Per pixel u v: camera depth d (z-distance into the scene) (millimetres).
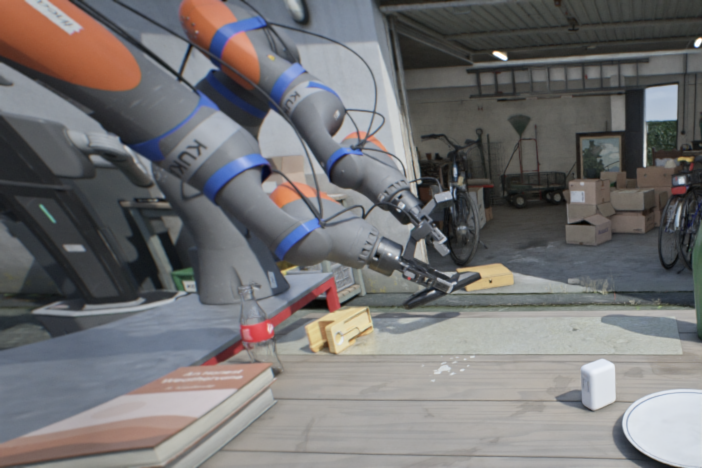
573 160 10591
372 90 3591
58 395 976
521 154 10532
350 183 1195
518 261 5043
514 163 10737
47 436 665
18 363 1129
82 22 767
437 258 5318
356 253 1002
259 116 1347
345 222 987
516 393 839
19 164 2908
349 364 985
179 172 854
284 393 880
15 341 3407
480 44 5048
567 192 6157
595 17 4149
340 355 1030
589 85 10055
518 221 7540
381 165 1216
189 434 668
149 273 3901
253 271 1511
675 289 3893
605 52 7369
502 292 4029
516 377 895
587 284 4141
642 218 6109
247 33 1185
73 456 620
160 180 1374
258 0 3474
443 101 10444
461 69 8044
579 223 5980
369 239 1010
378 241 1039
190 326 1310
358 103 3632
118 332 1288
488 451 687
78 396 965
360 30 3459
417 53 6708
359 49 3503
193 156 838
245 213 884
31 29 742
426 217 1200
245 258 1496
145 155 838
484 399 825
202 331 1270
